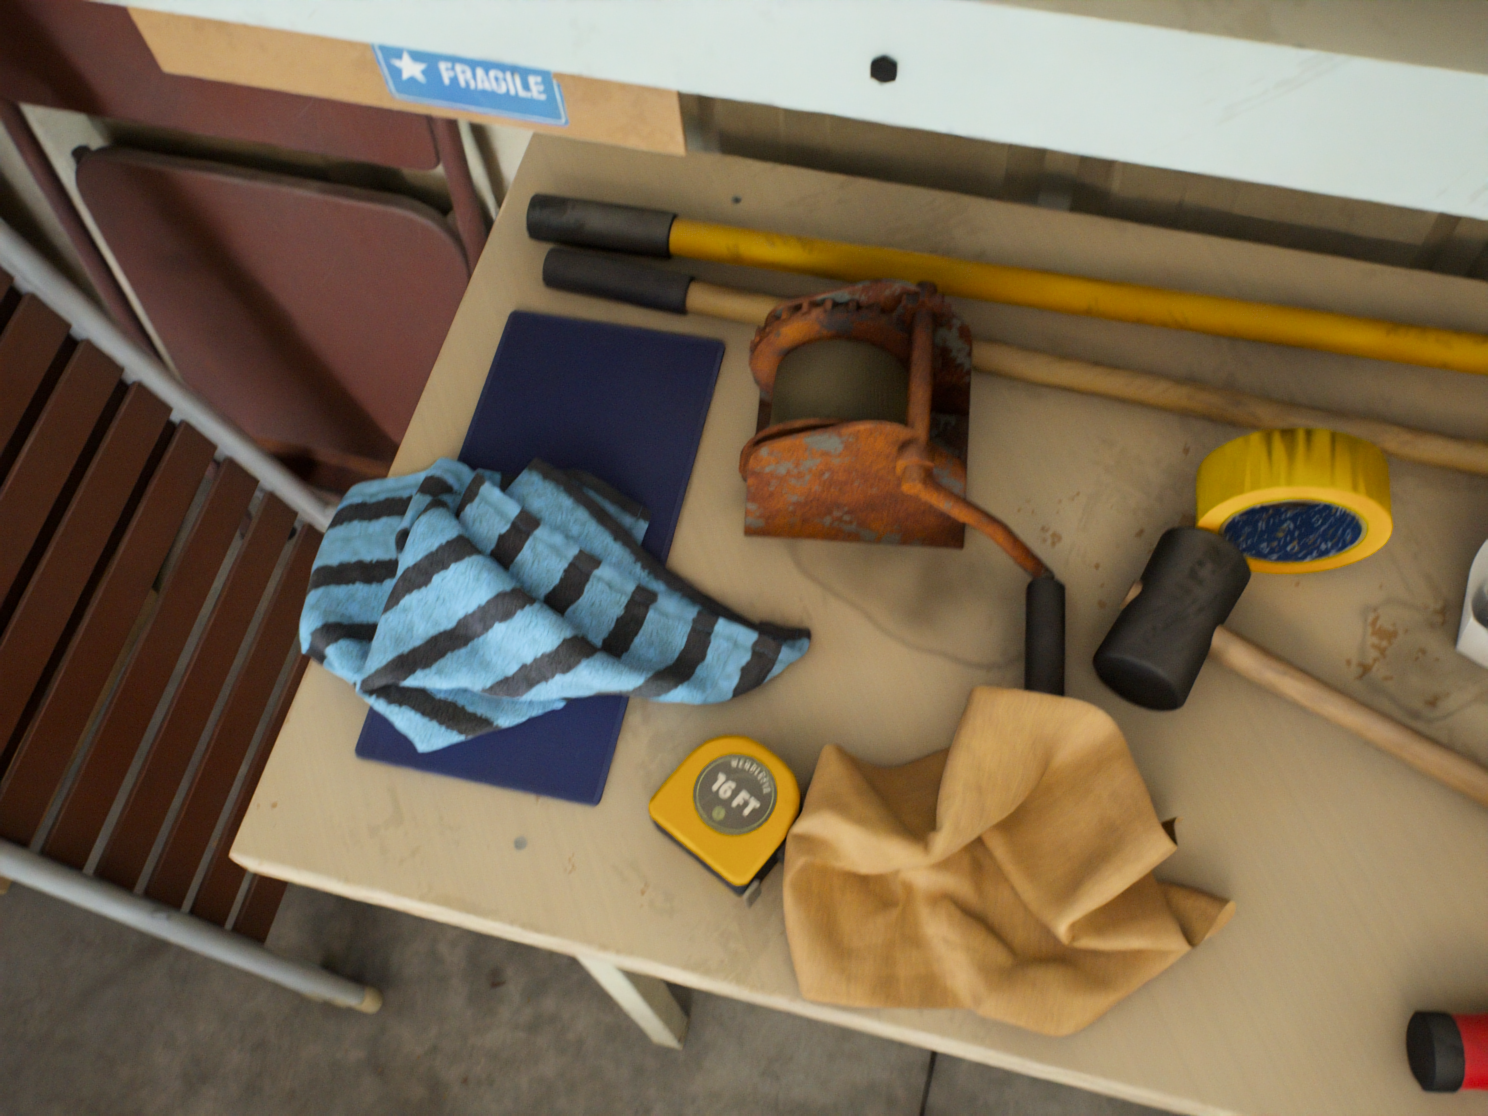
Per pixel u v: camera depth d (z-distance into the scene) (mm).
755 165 1037
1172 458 913
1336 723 810
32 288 1139
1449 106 498
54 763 1187
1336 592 867
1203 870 799
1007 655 861
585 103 634
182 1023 1557
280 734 866
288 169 1296
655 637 867
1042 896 778
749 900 781
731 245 974
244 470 1360
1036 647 834
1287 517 871
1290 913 786
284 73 669
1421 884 788
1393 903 785
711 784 794
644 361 963
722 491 921
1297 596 867
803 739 845
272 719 1416
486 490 864
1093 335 957
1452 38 492
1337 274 968
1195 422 924
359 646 870
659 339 970
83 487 1198
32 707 1196
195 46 668
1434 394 923
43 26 1121
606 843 824
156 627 1275
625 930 802
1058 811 800
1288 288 965
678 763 843
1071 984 755
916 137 1059
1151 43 507
